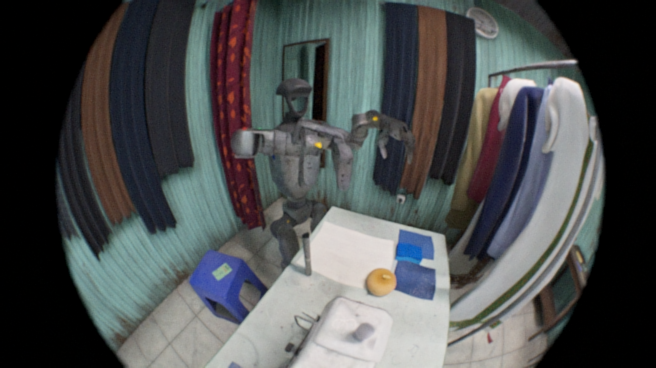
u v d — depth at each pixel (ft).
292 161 2.064
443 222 4.732
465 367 1.211
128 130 1.334
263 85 4.736
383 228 2.279
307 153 0.813
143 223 1.909
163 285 2.395
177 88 2.063
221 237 4.521
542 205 0.536
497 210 1.148
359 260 1.803
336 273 1.646
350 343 0.487
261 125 5.240
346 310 0.631
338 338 0.509
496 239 1.064
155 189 2.140
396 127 1.525
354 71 4.023
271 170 2.259
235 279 2.377
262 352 0.834
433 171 3.903
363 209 5.834
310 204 2.754
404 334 1.004
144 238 2.081
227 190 4.531
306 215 2.711
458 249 1.833
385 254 1.872
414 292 1.387
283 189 2.339
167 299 2.374
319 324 0.598
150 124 1.756
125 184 1.478
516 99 0.741
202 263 2.422
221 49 2.272
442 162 3.720
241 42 2.272
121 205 1.369
